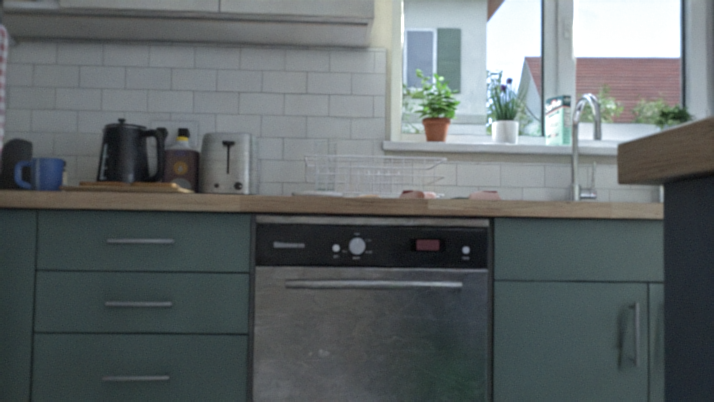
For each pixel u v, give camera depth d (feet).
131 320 5.607
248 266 5.677
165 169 6.910
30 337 5.559
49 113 7.573
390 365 5.658
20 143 7.042
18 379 5.538
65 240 5.611
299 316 5.639
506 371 5.744
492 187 7.787
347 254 5.672
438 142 7.676
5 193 5.506
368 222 5.713
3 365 5.538
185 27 7.144
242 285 5.667
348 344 5.649
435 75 7.953
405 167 7.374
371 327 5.665
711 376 1.747
